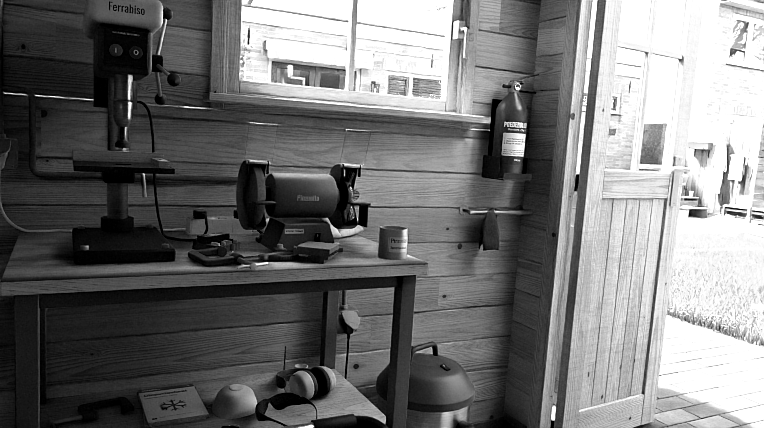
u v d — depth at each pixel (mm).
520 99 2138
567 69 2103
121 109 1370
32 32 1548
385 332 2132
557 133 2145
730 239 8097
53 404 1616
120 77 1362
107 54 1311
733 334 3883
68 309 1671
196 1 1712
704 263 6276
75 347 1692
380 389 1927
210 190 1799
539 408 2230
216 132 1784
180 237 1651
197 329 1838
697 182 12891
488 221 2166
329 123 1936
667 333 3869
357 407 1711
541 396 2221
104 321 1717
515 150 2130
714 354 3510
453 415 1871
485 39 2154
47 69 1573
